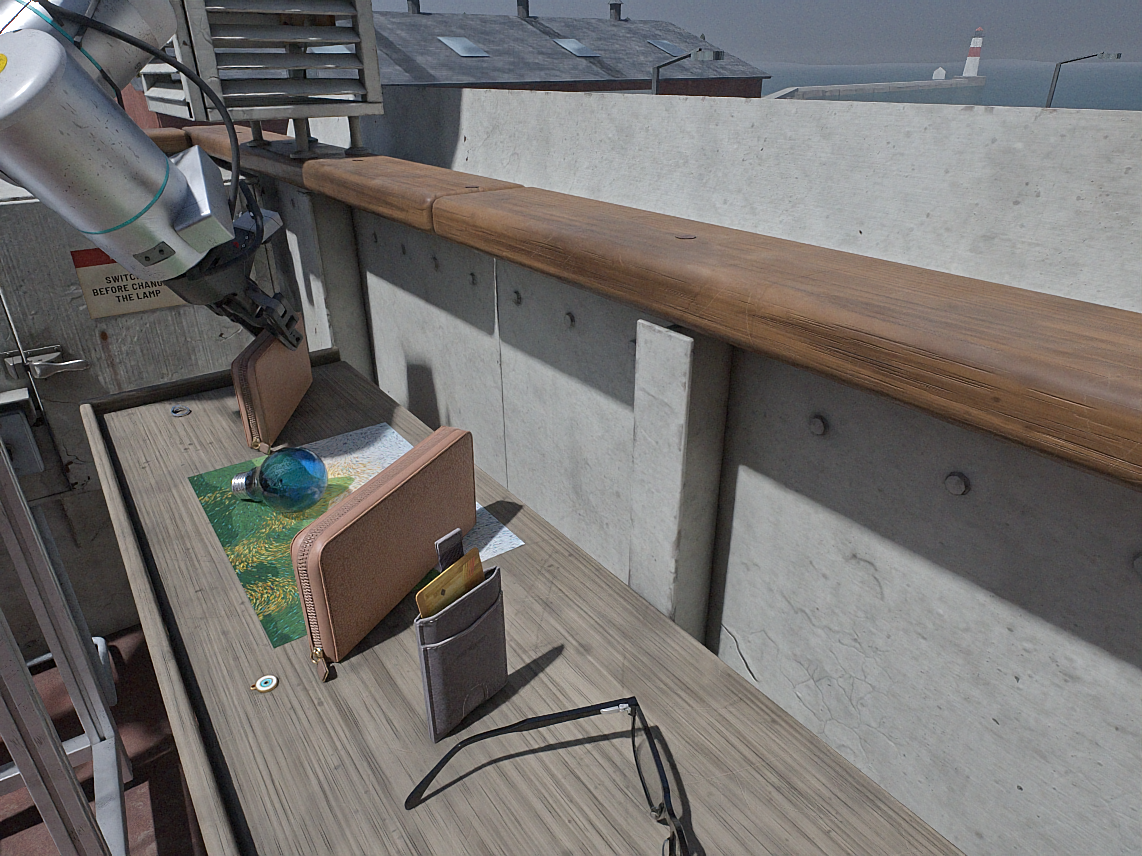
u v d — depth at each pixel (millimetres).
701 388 499
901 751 480
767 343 389
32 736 866
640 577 558
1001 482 377
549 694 473
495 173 953
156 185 606
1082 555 355
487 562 600
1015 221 475
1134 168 422
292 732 448
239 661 502
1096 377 274
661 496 509
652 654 504
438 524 579
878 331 337
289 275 1390
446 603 414
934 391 320
